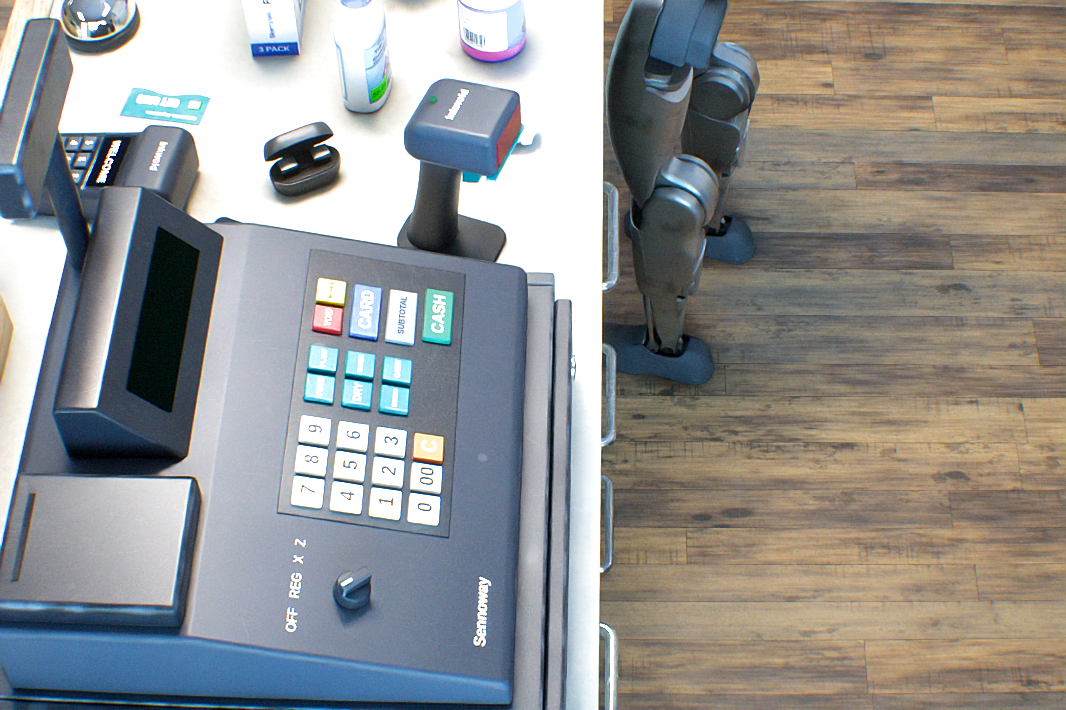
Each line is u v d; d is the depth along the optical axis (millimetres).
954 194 2899
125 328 1315
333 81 1807
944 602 2461
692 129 2618
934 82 3050
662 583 2493
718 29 2170
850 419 2646
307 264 1427
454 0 1873
